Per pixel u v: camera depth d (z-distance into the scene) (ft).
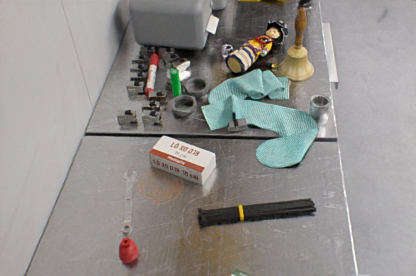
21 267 2.468
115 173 2.967
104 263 2.535
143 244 2.614
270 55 3.869
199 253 2.577
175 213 2.758
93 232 2.668
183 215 2.748
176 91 3.439
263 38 3.811
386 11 10.297
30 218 2.534
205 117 3.322
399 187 6.877
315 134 3.168
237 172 2.980
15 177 2.366
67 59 2.930
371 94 8.335
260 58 3.838
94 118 3.316
